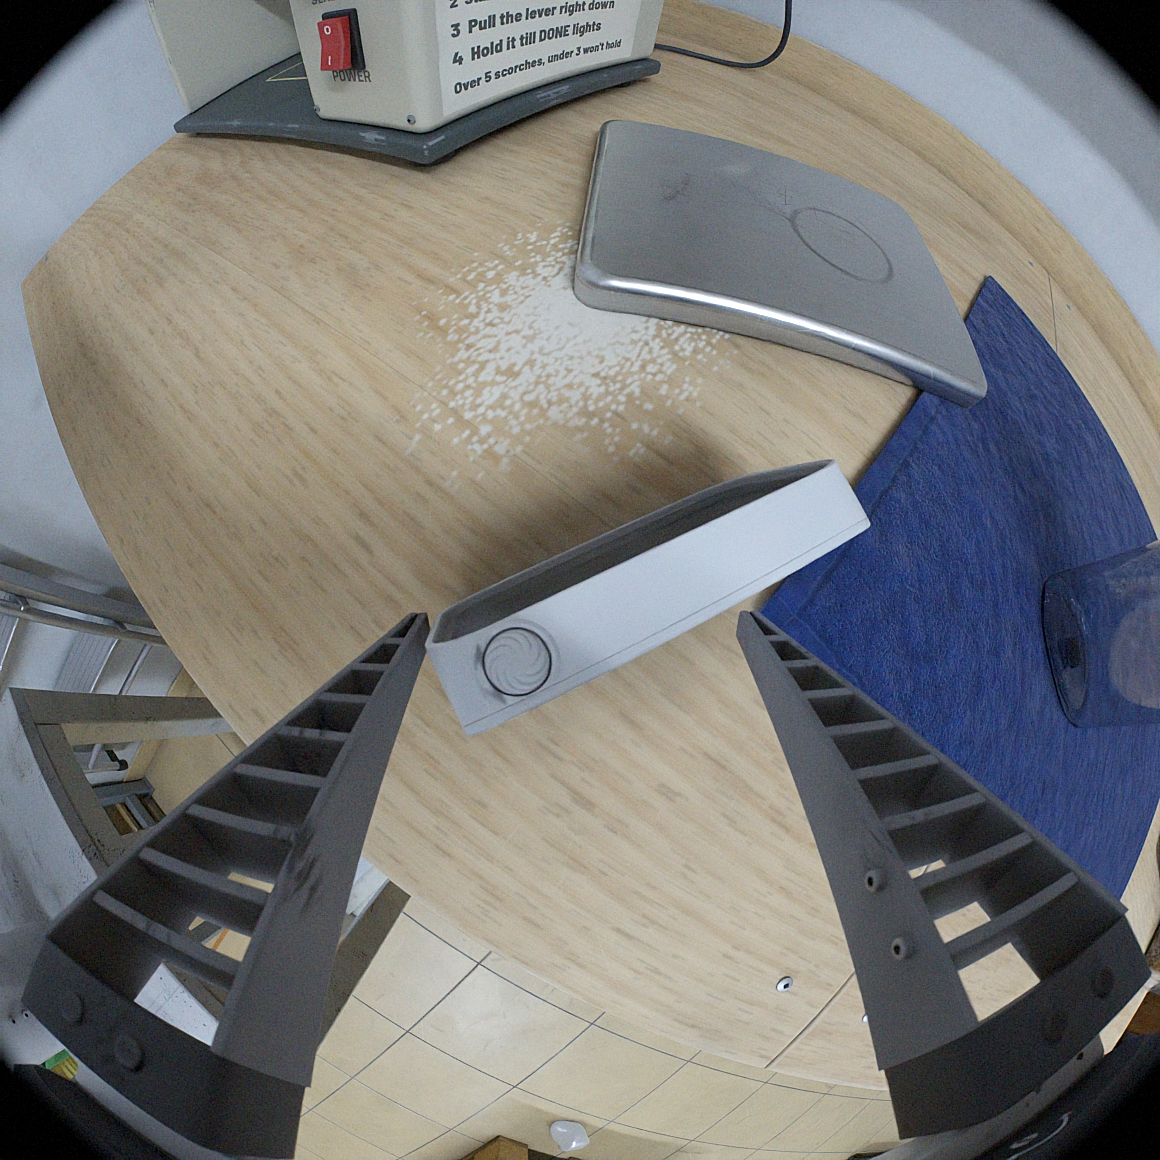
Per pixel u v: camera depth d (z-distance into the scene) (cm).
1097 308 23.2
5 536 30.3
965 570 15.7
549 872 12.9
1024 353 19.9
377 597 14.0
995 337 19.6
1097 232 17.1
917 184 24.1
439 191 17.9
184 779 87.9
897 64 18.6
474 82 14.1
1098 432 20.0
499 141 19.2
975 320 19.6
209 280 16.0
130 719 27.5
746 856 13.4
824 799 6.2
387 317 16.0
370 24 8.8
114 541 13.3
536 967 12.1
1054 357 20.8
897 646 14.7
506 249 17.1
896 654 14.7
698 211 16.6
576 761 13.6
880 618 14.9
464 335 16.0
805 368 17.2
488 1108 75.8
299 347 15.5
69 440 13.7
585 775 13.5
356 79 12.3
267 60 18.1
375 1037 78.7
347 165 18.2
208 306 15.7
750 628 9.9
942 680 14.7
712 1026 11.9
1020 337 20.3
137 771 82.4
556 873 12.9
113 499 13.6
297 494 14.4
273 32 15.3
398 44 10.0
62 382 14.2
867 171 23.0
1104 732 15.2
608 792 13.5
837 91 25.7
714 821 13.6
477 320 16.2
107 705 25.5
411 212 17.4
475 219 17.5
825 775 6.3
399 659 8.7
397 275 16.5
